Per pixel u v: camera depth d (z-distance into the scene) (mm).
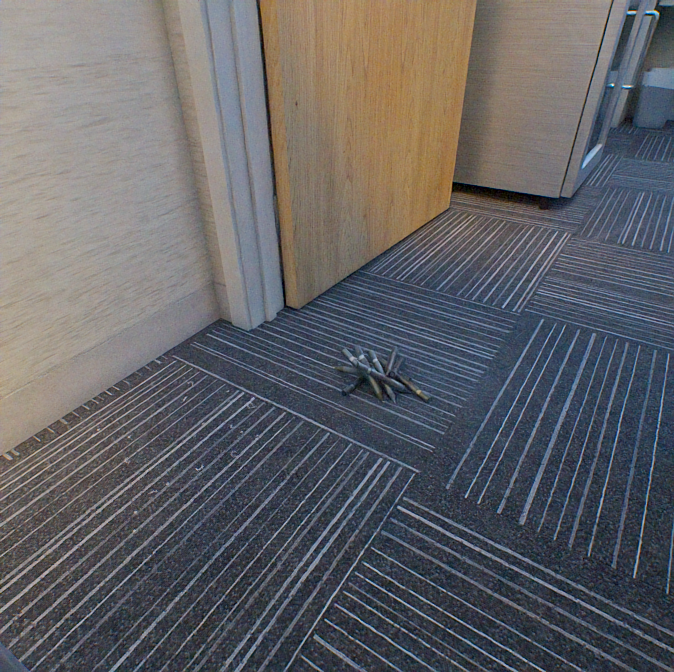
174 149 924
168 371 1013
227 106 862
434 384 966
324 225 1168
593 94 1498
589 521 705
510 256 1456
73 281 839
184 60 847
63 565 660
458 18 1361
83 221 819
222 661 560
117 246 889
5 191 705
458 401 923
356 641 575
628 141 2657
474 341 1088
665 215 1720
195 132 921
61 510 733
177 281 1038
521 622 590
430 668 551
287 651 567
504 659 557
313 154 1042
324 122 1036
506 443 833
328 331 1130
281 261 1324
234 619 598
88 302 876
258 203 997
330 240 1212
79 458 818
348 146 1138
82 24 719
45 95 709
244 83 863
